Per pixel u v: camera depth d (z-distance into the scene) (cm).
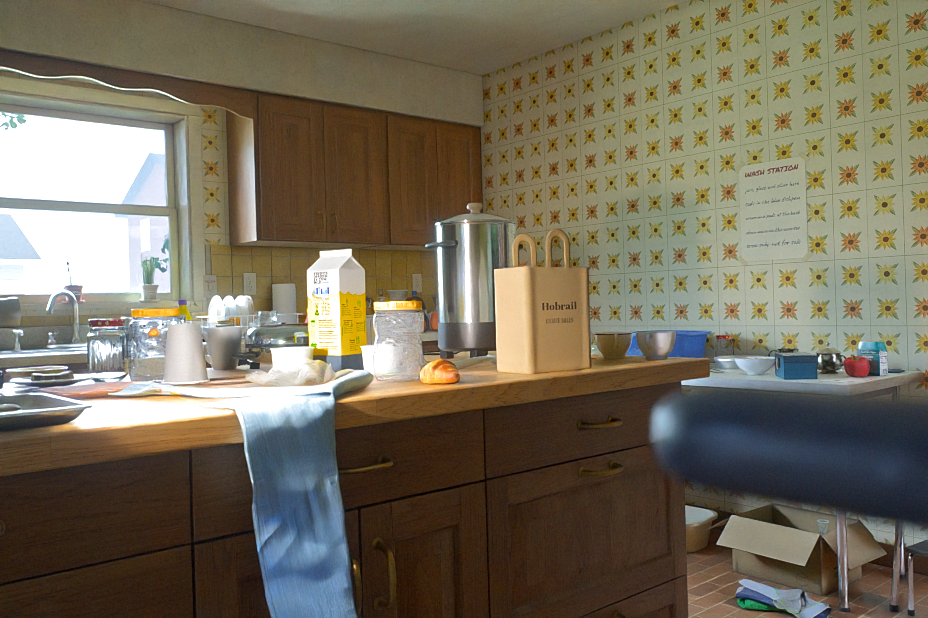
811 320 327.7
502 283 160.6
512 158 461.6
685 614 182.6
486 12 377.6
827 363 293.2
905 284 299.6
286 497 112.1
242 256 414.4
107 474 102.7
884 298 305.5
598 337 190.1
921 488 8.4
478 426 143.5
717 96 358.7
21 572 96.1
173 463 108.2
